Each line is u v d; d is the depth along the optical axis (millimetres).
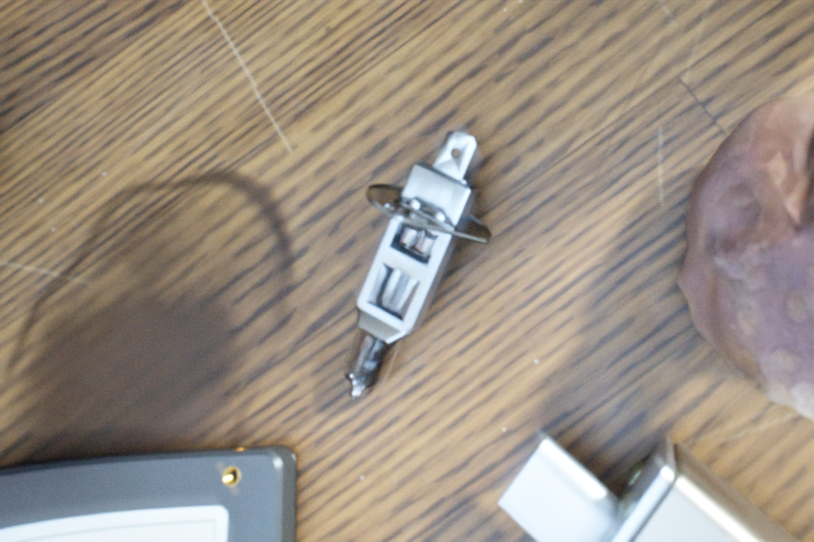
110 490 135
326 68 159
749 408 127
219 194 155
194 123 161
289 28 163
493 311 139
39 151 165
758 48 144
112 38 170
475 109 151
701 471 113
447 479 132
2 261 159
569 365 134
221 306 148
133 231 156
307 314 145
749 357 107
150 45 168
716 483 113
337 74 158
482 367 137
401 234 137
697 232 122
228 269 150
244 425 141
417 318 132
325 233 149
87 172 162
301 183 153
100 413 146
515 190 145
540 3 154
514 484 115
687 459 114
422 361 139
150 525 132
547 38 152
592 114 146
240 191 154
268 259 149
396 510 132
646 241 138
